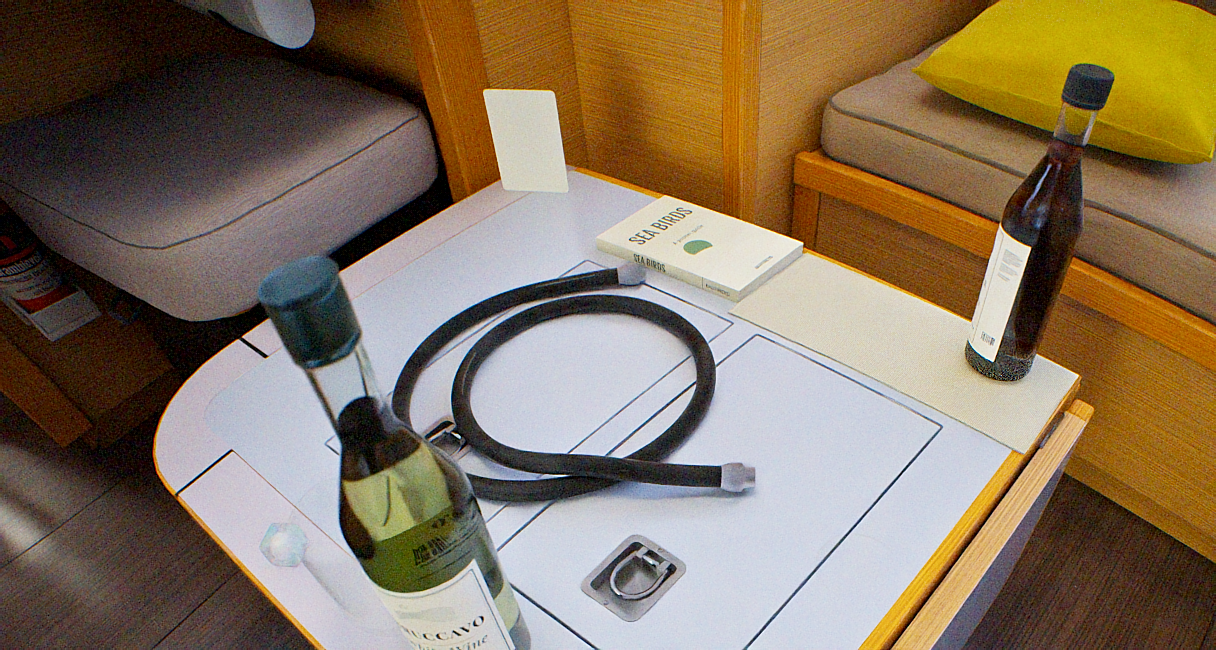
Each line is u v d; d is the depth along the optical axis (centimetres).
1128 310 82.1
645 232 76.0
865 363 66.7
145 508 110.4
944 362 67.0
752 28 74.5
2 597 101.4
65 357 102.2
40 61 84.6
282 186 72.1
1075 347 91.6
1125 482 101.3
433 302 72.7
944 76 80.9
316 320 25.9
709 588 54.4
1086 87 43.5
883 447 61.5
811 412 63.5
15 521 109.5
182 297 71.9
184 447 63.0
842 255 104.8
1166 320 79.7
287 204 72.9
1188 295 77.9
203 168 71.9
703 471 57.0
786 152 94.6
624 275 71.4
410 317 71.5
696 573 55.1
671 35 79.7
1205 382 82.4
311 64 99.6
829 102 90.4
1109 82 43.3
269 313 25.4
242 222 69.9
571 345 68.3
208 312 74.0
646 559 55.8
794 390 64.9
